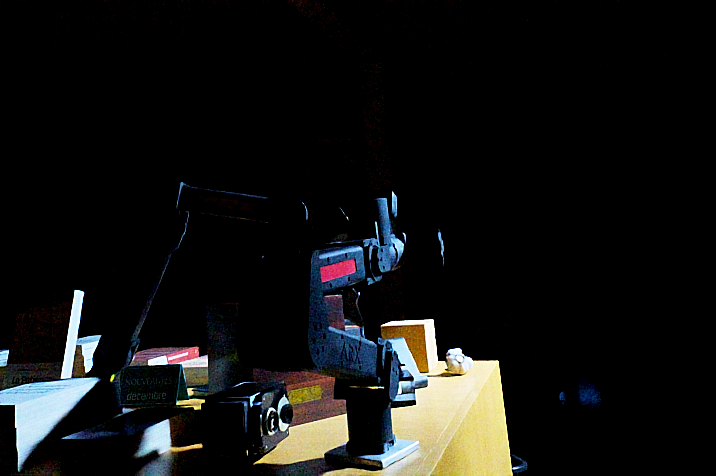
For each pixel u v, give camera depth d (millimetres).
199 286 8293
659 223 8657
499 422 1422
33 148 8689
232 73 6057
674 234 8518
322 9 3264
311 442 966
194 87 6418
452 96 5311
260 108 7461
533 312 4120
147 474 881
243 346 684
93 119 7384
